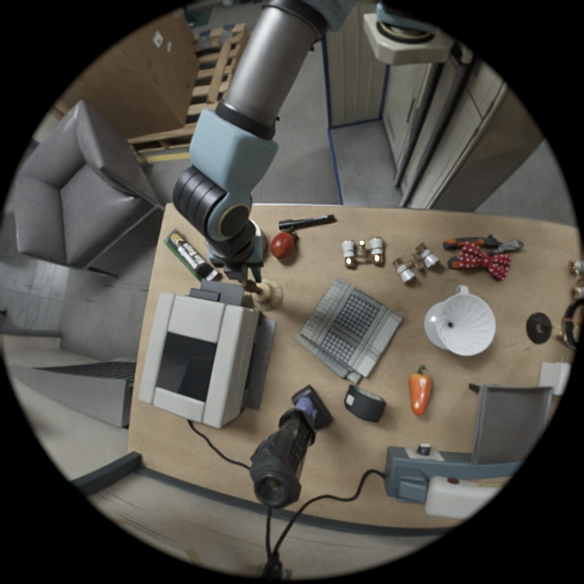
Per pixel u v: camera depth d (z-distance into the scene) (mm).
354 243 592
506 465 410
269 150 249
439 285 560
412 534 451
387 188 1376
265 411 585
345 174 1436
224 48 1801
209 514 504
